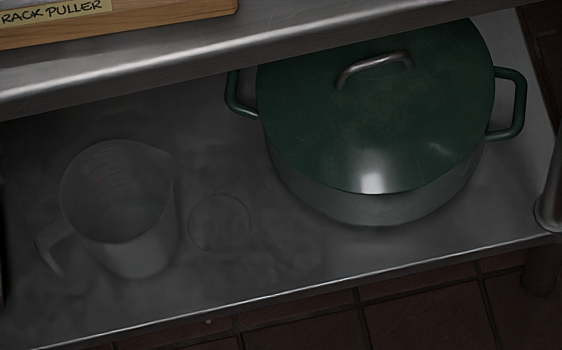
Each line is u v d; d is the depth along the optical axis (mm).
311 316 1950
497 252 1725
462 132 1617
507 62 1792
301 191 1684
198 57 1090
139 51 1090
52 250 1742
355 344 1931
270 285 1708
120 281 1722
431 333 1929
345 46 1650
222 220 1742
